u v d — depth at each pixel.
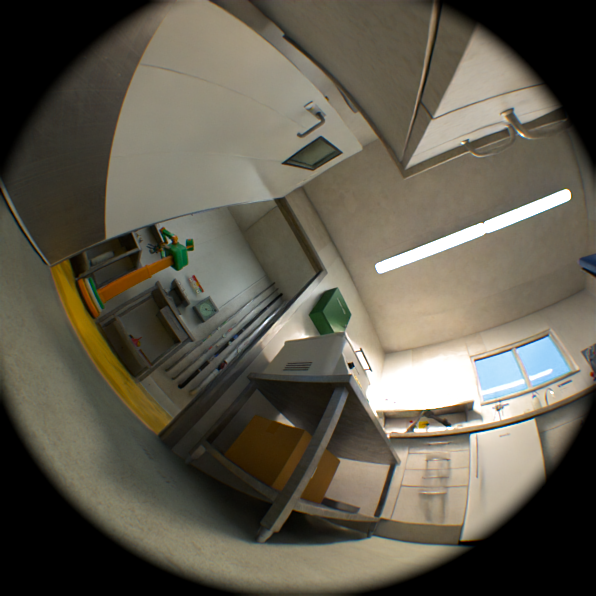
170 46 0.106
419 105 0.082
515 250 1.304
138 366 1.708
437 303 2.185
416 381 2.068
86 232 0.422
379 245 2.281
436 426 1.320
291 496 0.270
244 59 0.223
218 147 0.564
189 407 0.716
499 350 1.479
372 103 0.196
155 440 0.448
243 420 0.864
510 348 1.354
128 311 1.762
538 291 1.209
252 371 1.039
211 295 2.945
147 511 0.080
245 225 3.775
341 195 2.215
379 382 2.460
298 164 1.191
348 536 0.358
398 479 0.752
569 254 0.725
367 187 2.016
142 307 2.010
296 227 1.995
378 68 0.084
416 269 2.164
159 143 0.362
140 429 0.410
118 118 0.188
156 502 0.117
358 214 2.231
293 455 0.465
